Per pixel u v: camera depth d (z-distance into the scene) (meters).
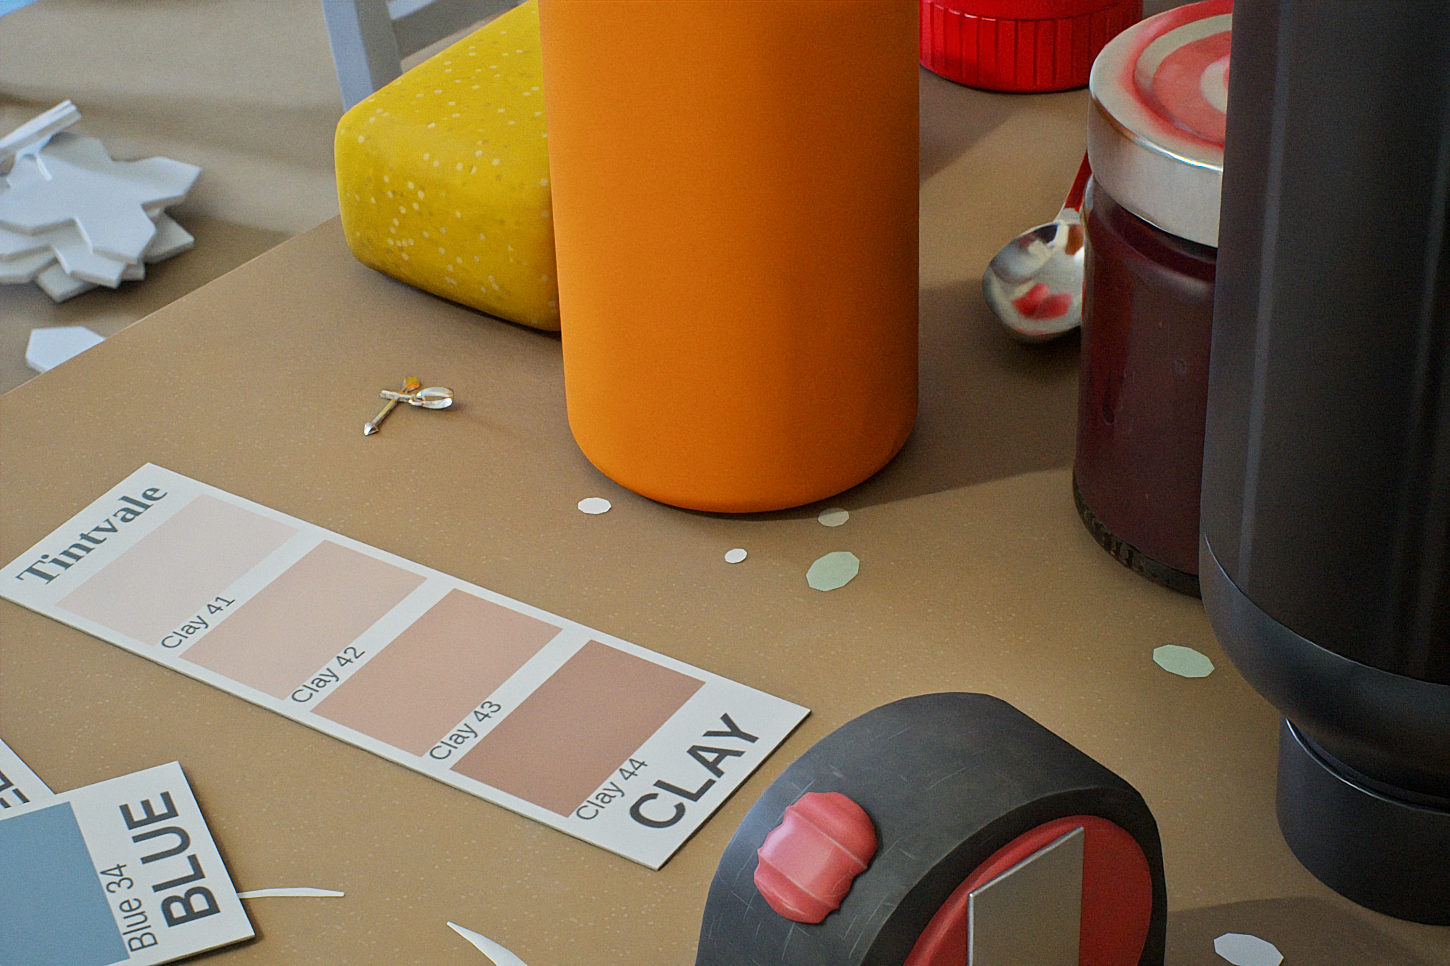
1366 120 0.401
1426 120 0.395
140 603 0.576
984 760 0.427
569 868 0.510
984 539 0.586
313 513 0.601
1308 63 0.406
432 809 0.524
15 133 2.304
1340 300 0.419
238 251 2.223
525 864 0.511
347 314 0.664
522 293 0.640
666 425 0.582
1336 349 0.423
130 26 2.554
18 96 2.451
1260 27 0.416
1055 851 0.421
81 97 2.445
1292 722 0.475
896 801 0.420
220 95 2.438
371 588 0.577
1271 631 0.459
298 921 0.501
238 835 0.520
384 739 0.539
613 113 0.548
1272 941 0.489
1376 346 0.418
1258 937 0.490
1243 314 0.441
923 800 0.420
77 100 2.441
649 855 0.511
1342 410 0.427
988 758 0.428
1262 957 0.486
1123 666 0.551
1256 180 0.427
